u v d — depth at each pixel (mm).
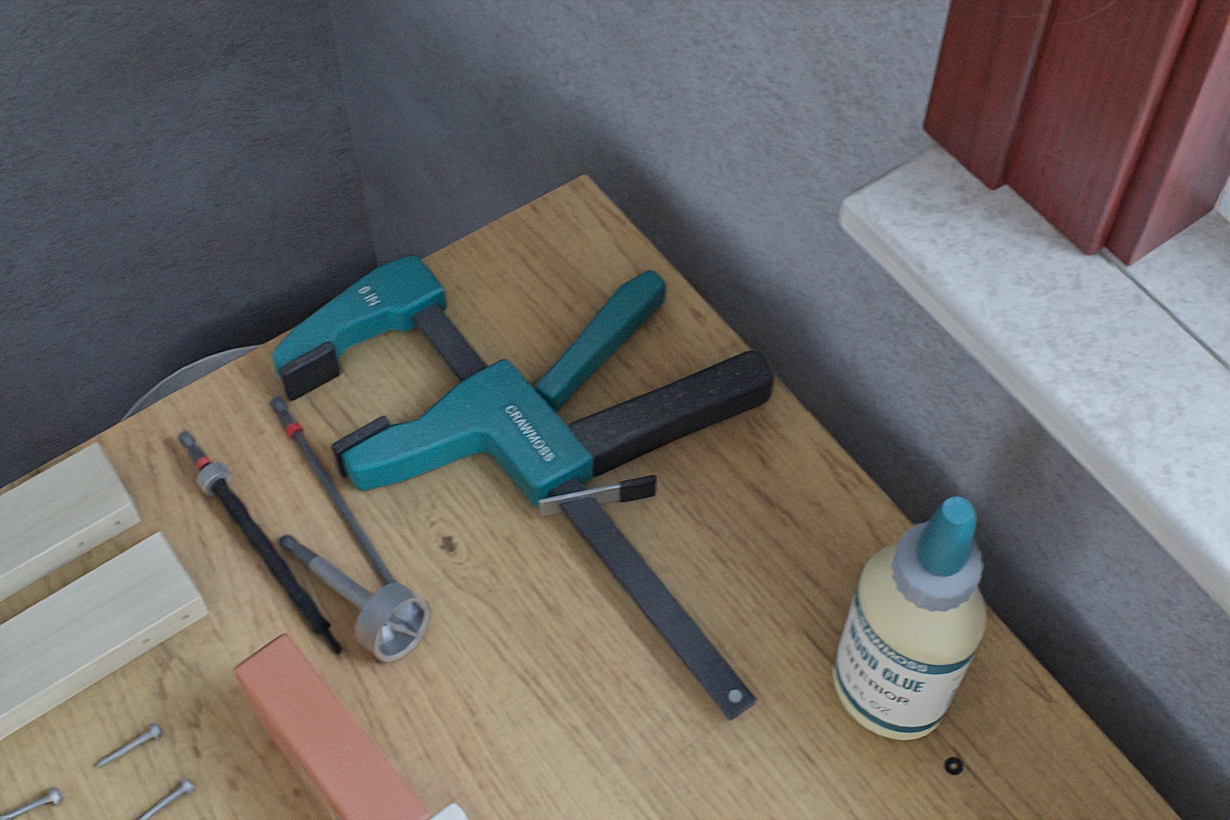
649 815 662
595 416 754
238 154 1317
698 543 741
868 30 639
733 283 872
